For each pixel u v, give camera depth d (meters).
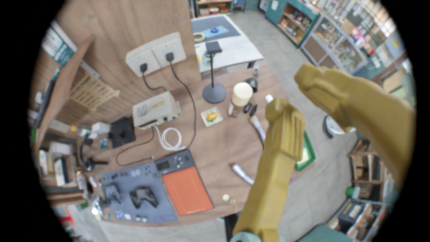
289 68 1.569
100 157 0.388
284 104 0.069
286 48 1.735
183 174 0.406
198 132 0.470
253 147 0.461
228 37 0.659
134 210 0.327
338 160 1.137
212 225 0.894
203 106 0.505
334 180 1.040
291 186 1.052
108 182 0.350
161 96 0.428
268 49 1.671
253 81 0.466
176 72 0.424
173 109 0.434
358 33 0.572
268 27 1.939
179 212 0.350
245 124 0.489
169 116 0.438
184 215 0.349
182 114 0.490
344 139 1.245
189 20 0.240
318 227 0.719
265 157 0.062
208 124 0.481
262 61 1.567
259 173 0.059
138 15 0.158
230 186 0.409
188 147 0.441
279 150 0.054
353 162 0.992
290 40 1.821
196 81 0.538
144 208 0.340
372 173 0.592
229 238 0.422
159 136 0.452
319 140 1.232
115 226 0.663
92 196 0.289
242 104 0.346
